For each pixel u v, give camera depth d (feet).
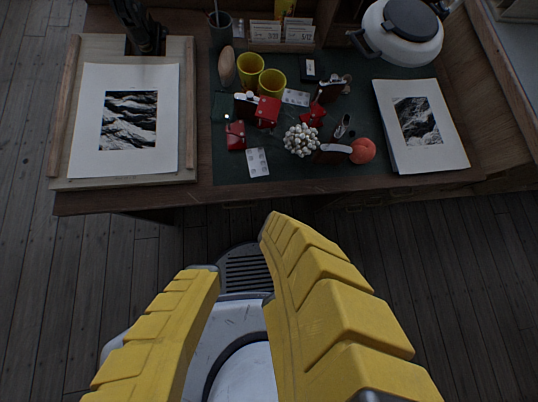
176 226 4.228
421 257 4.660
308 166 2.229
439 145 2.440
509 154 2.395
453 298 4.500
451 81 2.992
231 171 2.114
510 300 4.635
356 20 2.447
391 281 4.441
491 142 2.562
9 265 3.725
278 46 2.500
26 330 3.512
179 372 0.230
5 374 3.334
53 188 1.788
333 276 0.168
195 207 4.372
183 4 2.568
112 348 0.877
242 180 2.102
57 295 3.692
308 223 4.564
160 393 0.198
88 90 2.044
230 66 2.221
